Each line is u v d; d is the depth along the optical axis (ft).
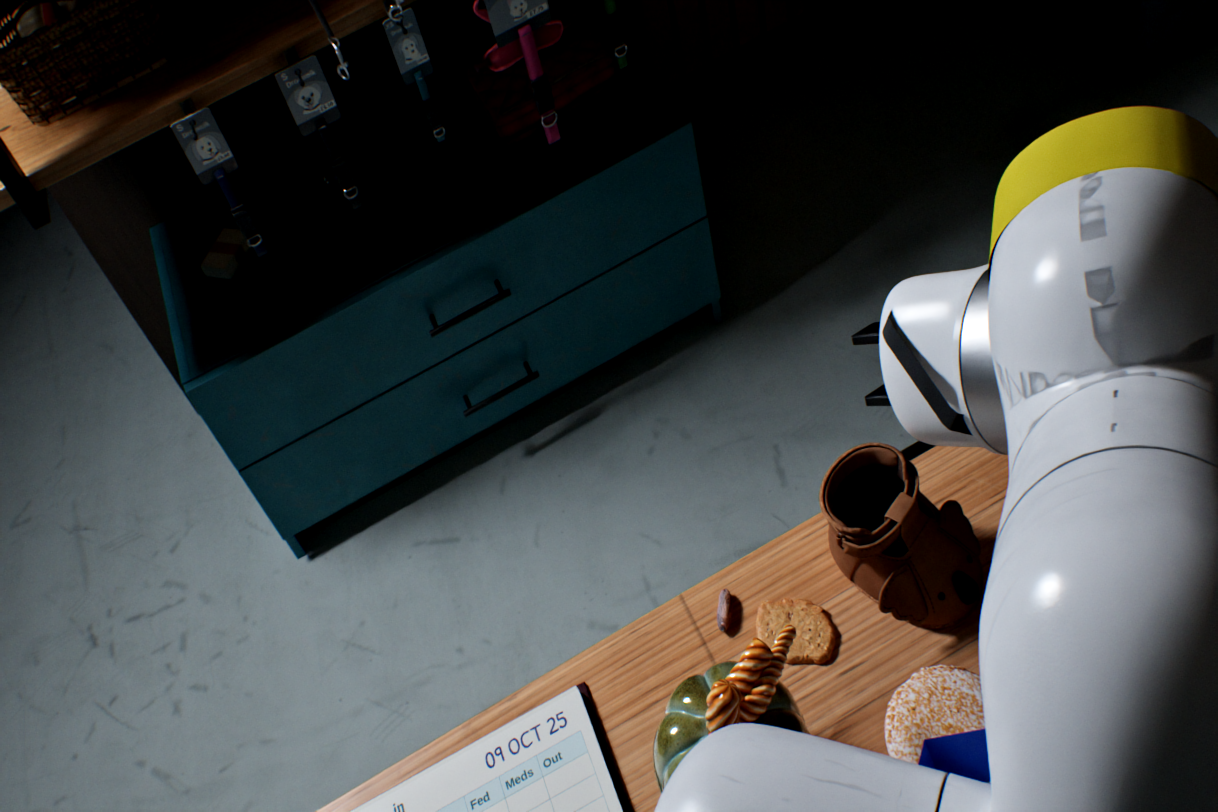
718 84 8.909
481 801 2.874
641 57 7.121
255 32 5.495
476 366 7.096
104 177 7.177
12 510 8.372
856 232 8.059
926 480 3.155
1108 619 0.881
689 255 7.287
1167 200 1.204
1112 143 1.305
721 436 7.327
